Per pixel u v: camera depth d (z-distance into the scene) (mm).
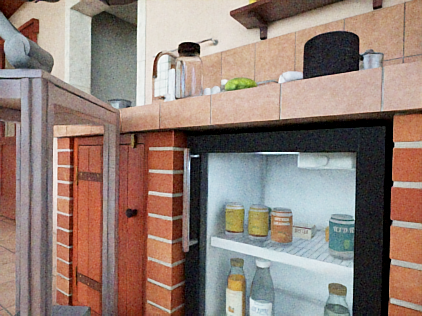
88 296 1237
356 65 620
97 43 3160
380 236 596
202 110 790
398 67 514
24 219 525
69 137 1301
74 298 1310
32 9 2991
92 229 1216
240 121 715
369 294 609
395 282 540
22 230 526
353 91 559
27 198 524
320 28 1201
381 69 531
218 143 848
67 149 1312
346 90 567
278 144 733
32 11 2991
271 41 1336
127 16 3341
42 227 529
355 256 629
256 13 1266
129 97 3523
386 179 626
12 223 3036
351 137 629
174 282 916
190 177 915
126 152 1070
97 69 3168
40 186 523
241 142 800
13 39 681
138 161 1028
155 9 1835
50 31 2739
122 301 1089
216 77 1530
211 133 1037
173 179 901
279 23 1321
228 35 1493
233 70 1464
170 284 905
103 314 921
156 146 942
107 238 918
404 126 531
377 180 599
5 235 2570
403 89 510
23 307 528
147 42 1883
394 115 541
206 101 781
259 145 766
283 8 1221
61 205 1344
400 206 535
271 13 1264
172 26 1742
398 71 514
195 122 805
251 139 781
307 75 651
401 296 534
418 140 518
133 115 974
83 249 1261
